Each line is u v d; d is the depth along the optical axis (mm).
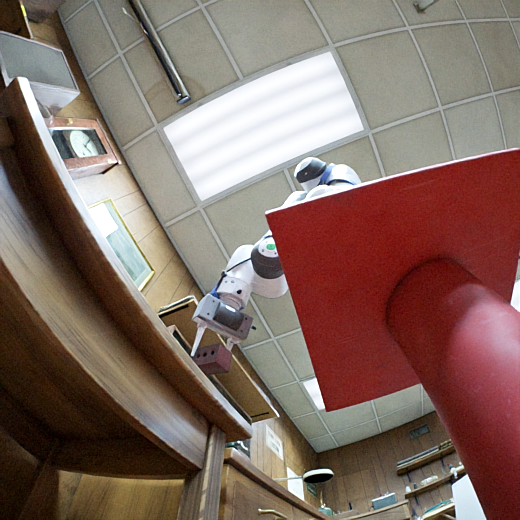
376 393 367
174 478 333
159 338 312
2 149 194
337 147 1554
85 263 271
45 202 240
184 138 1532
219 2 1164
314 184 836
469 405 142
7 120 197
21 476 363
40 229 232
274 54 1321
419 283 257
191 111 1459
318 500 2244
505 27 997
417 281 261
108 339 276
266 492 521
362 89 1391
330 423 2730
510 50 1083
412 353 235
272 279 646
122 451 402
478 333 167
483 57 1170
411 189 240
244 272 700
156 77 1371
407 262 274
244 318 653
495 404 121
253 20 1224
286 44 1291
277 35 1266
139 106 1445
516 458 84
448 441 2148
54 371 357
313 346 323
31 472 397
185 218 1759
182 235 1809
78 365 223
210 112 1467
